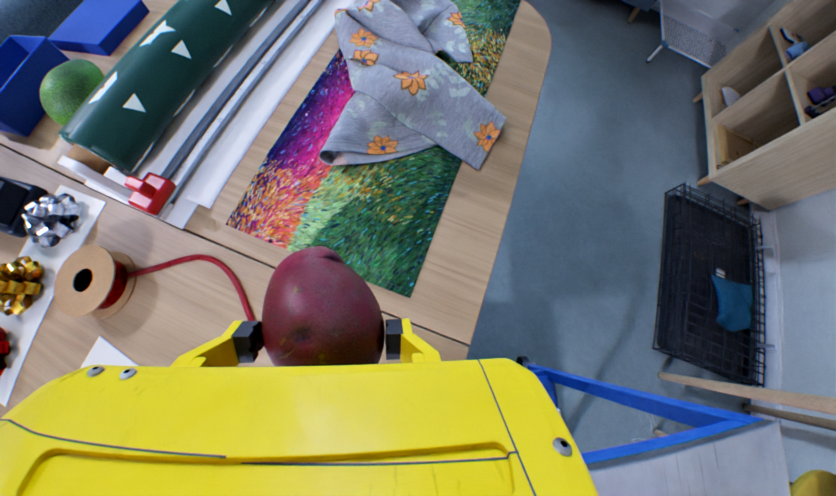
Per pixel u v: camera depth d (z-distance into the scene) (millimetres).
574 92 1339
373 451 76
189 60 274
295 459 74
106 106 228
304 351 128
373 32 349
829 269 840
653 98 1376
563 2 1565
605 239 1114
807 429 755
